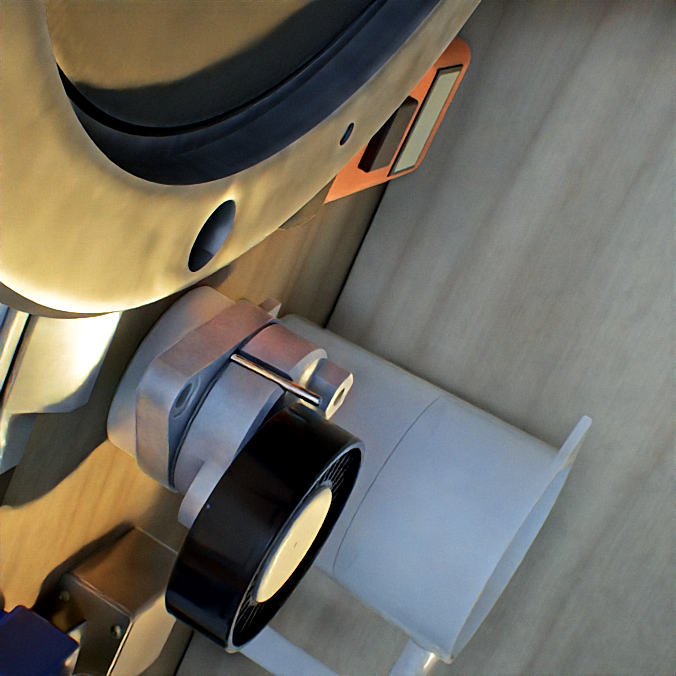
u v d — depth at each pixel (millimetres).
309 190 203
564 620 723
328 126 196
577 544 709
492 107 664
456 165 678
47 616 599
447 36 220
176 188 165
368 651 770
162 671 801
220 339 534
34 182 138
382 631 764
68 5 138
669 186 645
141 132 167
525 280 682
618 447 687
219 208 185
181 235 173
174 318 542
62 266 151
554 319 682
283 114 192
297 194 200
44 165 138
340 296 719
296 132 190
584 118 650
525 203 671
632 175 650
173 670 819
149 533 661
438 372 711
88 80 149
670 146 640
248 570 502
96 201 150
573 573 714
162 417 515
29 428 475
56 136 137
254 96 186
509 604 732
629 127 644
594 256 666
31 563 558
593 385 684
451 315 700
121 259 163
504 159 669
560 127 655
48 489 536
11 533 527
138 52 154
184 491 549
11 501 513
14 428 465
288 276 644
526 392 697
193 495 533
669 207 647
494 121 666
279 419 522
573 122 653
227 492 506
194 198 171
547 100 654
